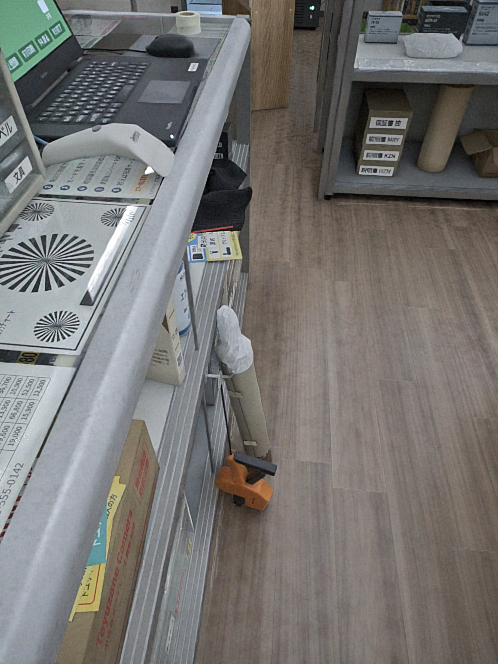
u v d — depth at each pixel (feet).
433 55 6.347
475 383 4.892
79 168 2.005
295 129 9.419
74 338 1.301
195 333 2.510
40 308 1.386
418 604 3.446
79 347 1.277
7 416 1.119
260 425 3.610
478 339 5.339
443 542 3.757
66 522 0.932
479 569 3.618
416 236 6.785
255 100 9.966
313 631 3.322
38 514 0.920
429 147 7.356
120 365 1.211
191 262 3.169
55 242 1.623
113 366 1.194
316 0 14.074
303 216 7.149
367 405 4.687
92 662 1.321
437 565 3.635
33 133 2.060
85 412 1.089
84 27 3.607
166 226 1.646
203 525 3.580
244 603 3.442
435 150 7.327
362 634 3.312
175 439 2.223
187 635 3.079
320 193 7.413
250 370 3.099
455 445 4.375
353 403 4.703
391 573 3.592
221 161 4.084
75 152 1.867
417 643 3.278
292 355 5.151
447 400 4.736
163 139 2.030
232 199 3.484
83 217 1.736
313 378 4.925
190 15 3.549
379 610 3.417
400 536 3.787
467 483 4.111
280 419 4.563
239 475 3.480
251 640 3.282
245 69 3.998
